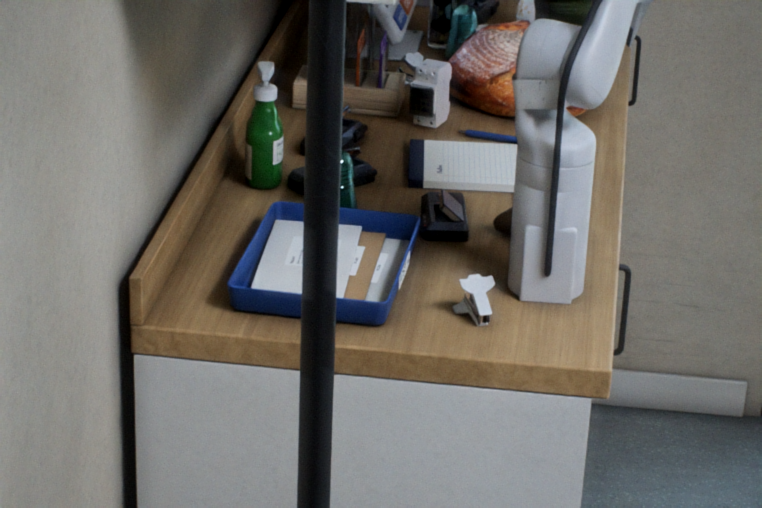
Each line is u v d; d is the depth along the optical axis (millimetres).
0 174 1795
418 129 2902
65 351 2082
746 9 3685
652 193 3861
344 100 2943
